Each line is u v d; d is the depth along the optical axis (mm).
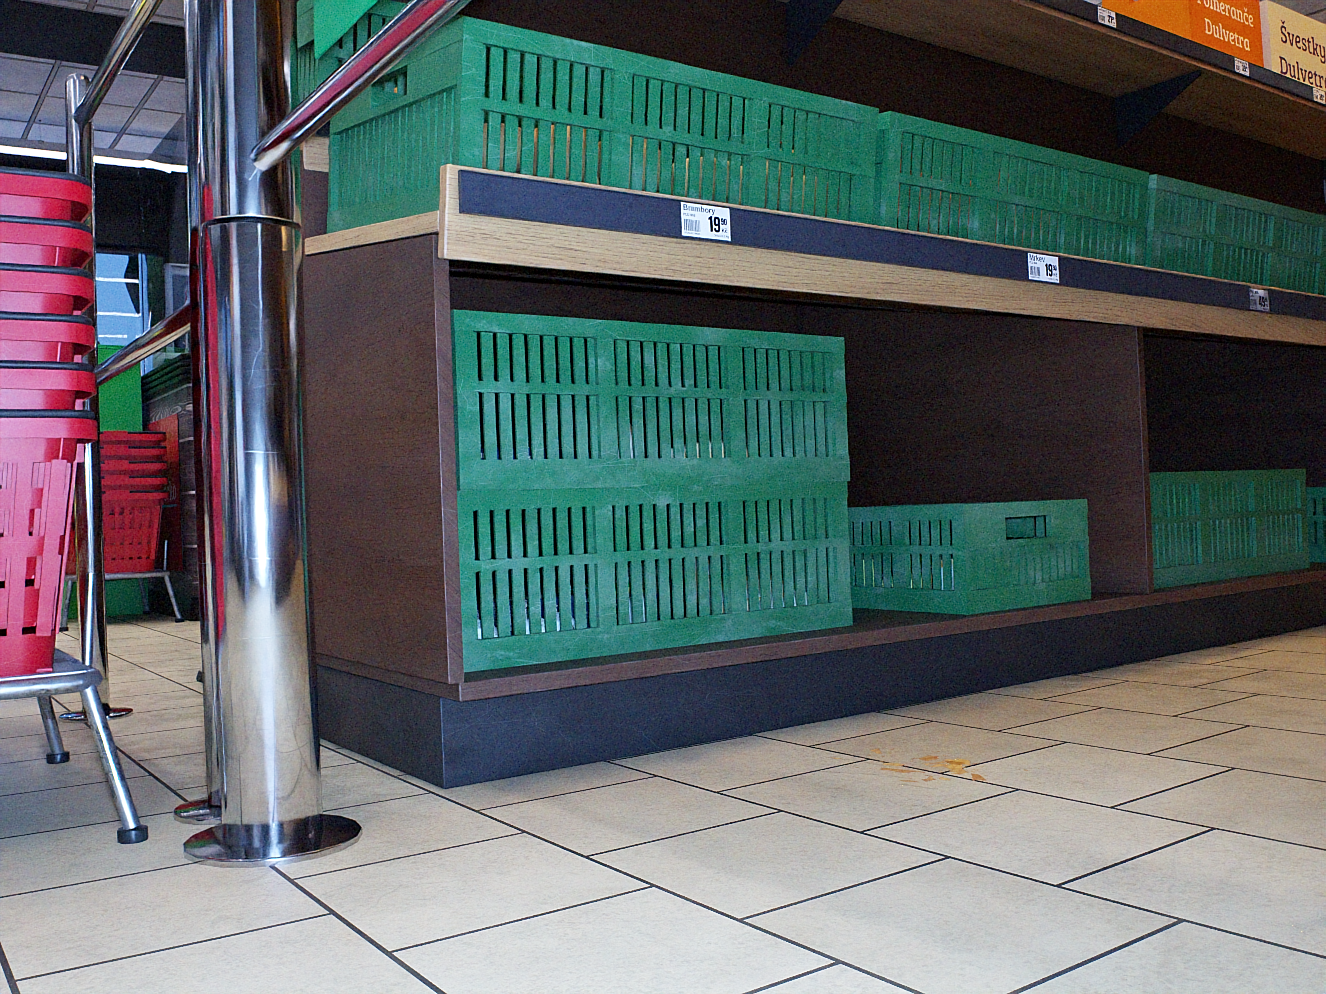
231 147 1047
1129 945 754
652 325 1472
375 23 1625
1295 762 1226
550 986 732
